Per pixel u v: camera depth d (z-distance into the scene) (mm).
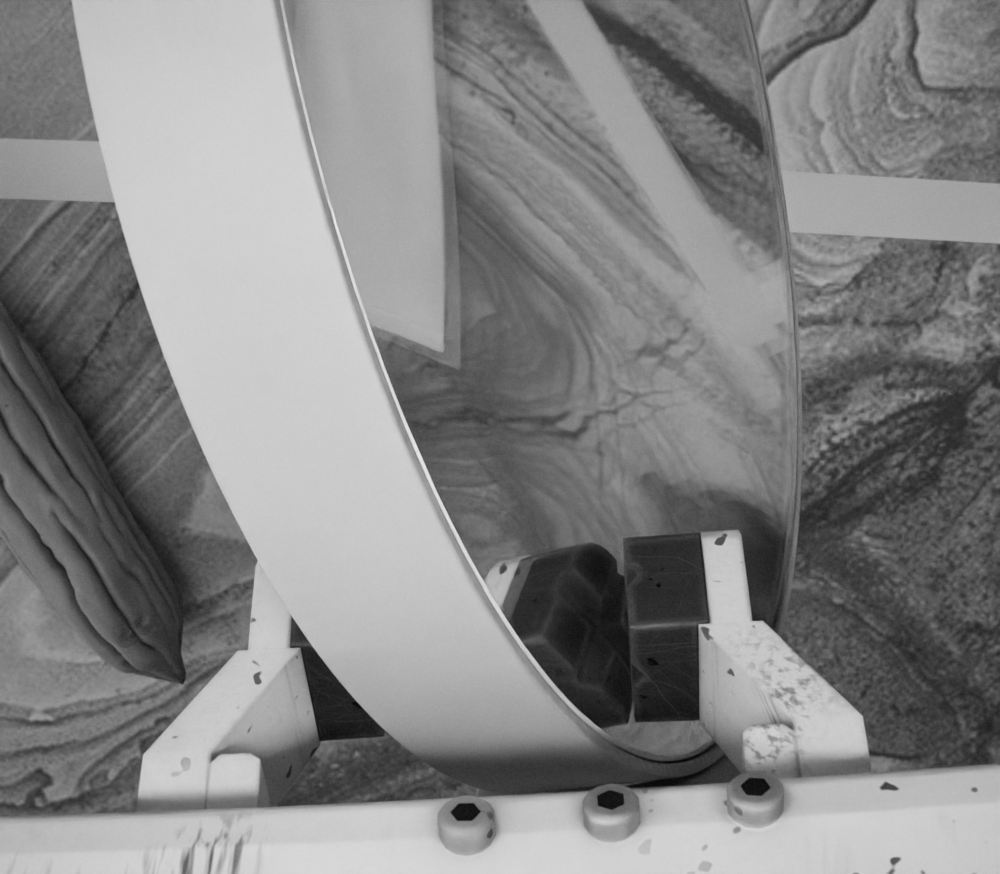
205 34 211
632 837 226
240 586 628
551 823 229
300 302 215
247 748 257
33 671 638
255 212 213
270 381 220
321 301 215
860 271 595
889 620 631
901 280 596
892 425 611
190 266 217
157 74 213
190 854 229
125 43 214
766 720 253
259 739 259
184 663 637
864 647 634
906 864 221
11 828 234
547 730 253
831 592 628
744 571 266
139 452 614
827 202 589
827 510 619
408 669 243
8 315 586
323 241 212
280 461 225
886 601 629
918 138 583
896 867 221
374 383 217
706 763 296
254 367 220
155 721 643
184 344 221
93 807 654
